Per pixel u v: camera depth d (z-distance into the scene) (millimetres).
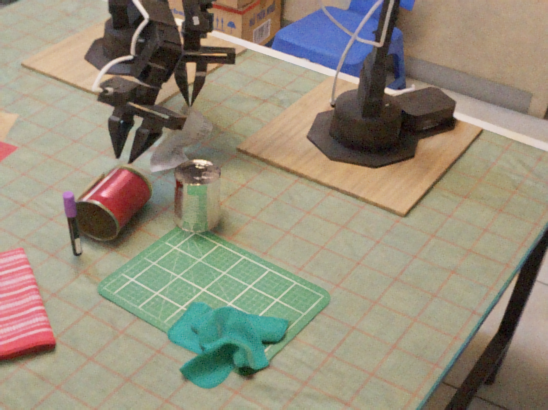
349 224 1460
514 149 1664
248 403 1152
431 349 1244
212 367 1183
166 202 1485
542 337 2240
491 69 3081
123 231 1419
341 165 1575
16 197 1476
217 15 3146
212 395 1159
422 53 3192
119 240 1401
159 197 1495
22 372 1172
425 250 1416
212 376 1181
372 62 1519
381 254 1404
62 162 1562
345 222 1464
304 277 1353
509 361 2169
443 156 1614
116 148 1404
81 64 1825
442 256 1406
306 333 1258
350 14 3064
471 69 3125
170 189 1514
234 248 1395
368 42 1475
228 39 1970
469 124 1706
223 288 1321
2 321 1232
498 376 2128
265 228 1442
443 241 1436
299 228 1446
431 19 3083
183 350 1221
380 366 1214
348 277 1357
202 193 1365
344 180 1540
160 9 1384
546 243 1742
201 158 1591
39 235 1401
